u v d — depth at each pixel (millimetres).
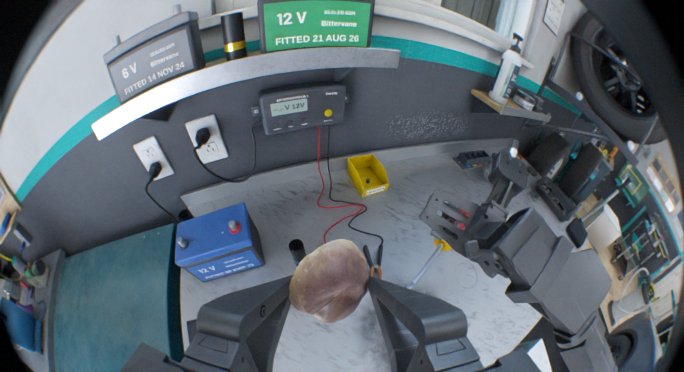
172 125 307
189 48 165
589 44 214
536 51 397
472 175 609
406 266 404
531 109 487
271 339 87
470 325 321
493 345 288
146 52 130
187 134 339
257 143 433
